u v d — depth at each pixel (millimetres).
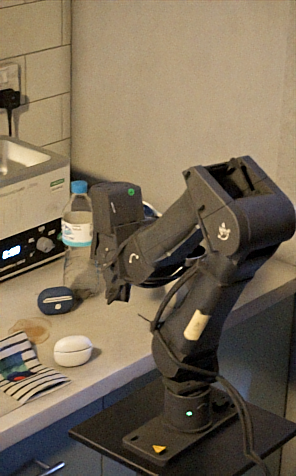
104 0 2290
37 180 2032
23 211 2028
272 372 2188
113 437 1576
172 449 1537
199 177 1379
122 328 1913
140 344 1866
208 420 1590
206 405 1569
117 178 2407
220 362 2041
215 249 1403
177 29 2185
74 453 1802
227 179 1434
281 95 2067
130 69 2295
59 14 2333
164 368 1565
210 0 2114
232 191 1429
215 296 1439
